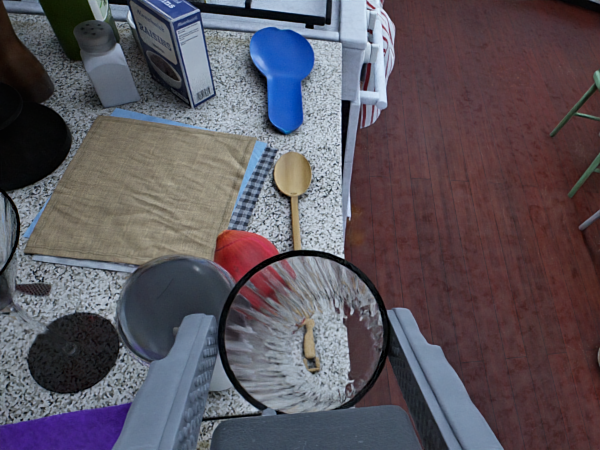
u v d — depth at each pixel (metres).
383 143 1.751
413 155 1.784
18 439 0.298
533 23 2.632
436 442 0.119
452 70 2.116
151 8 0.394
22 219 0.370
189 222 0.442
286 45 0.598
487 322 1.595
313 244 0.497
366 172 1.660
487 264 1.698
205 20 0.566
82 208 0.396
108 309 0.377
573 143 2.219
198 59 0.459
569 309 1.760
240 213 0.473
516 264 1.751
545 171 2.044
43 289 0.355
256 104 0.544
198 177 0.466
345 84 0.743
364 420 0.068
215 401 0.388
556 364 1.633
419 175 1.752
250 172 0.497
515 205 1.880
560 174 2.075
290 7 0.663
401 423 0.069
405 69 1.992
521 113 2.166
